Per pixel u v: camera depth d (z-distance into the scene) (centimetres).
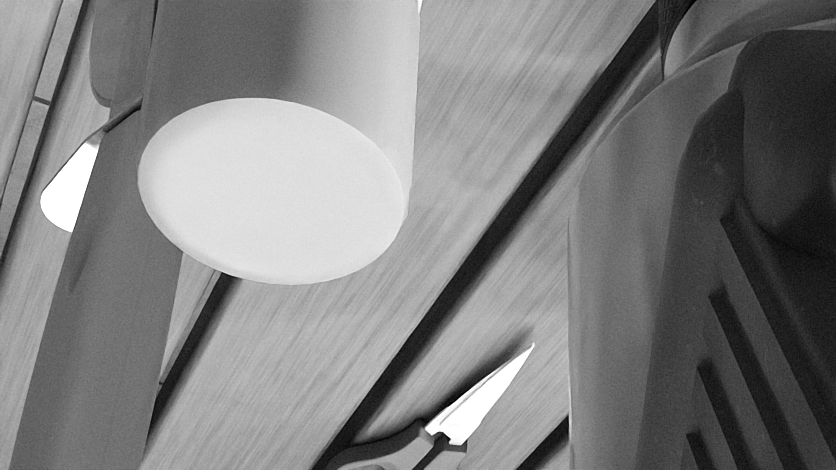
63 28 153.6
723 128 9.5
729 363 9.2
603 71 41.5
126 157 27.9
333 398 55.0
